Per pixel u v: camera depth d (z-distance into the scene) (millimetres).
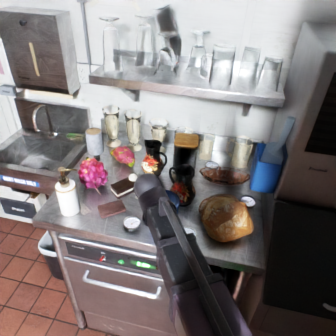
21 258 1960
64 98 1509
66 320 1650
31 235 2116
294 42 1129
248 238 1018
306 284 980
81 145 1518
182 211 1110
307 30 974
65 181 995
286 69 1192
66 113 1520
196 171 1312
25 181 1366
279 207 1031
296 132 900
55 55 1252
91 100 1480
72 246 1106
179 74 1147
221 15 1131
